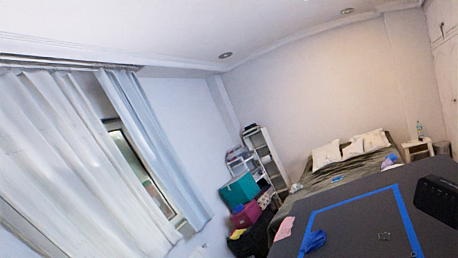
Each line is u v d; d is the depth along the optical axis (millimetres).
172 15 724
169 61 1130
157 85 1223
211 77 1969
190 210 1483
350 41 2485
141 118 996
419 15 2382
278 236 1179
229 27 1255
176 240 1362
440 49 2381
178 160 1406
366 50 2622
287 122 2861
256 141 2823
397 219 1072
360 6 1982
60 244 453
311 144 3172
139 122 971
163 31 794
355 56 2630
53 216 437
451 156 3616
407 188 1330
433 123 3384
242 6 1072
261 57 2204
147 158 1064
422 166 1586
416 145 3235
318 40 2345
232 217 2110
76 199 552
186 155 1666
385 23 2399
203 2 793
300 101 2757
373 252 904
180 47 1085
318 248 1001
